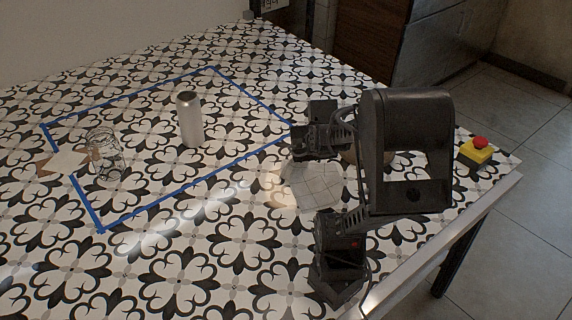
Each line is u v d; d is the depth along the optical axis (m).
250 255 0.920
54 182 1.080
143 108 1.342
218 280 0.871
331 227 0.744
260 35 1.772
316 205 1.036
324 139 0.793
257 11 1.896
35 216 0.992
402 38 2.163
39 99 1.370
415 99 0.419
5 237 0.944
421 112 0.414
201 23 1.776
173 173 1.115
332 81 1.495
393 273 0.896
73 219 0.988
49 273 0.876
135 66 1.548
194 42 1.709
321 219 0.764
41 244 0.931
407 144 0.427
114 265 0.894
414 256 0.931
